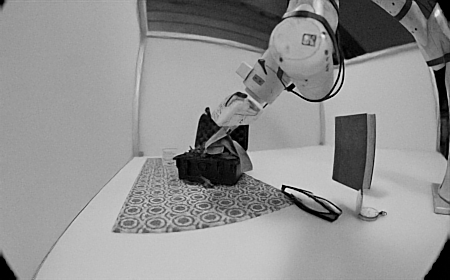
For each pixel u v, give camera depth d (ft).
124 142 2.089
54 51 0.385
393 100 2.298
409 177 0.738
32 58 0.239
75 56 0.605
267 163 2.355
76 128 0.732
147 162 2.294
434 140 1.013
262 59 1.132
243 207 0.951
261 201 1.026
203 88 3.339
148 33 2.802
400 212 0.405
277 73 1.072
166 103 3.068
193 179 1.432
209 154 1.540
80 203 0.665
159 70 3.000
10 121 0.166
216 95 3.444
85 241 0.415
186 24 4.622
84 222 0.554
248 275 0.397
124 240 0.529
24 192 0.204
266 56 1.131
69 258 0.262
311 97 1.039
